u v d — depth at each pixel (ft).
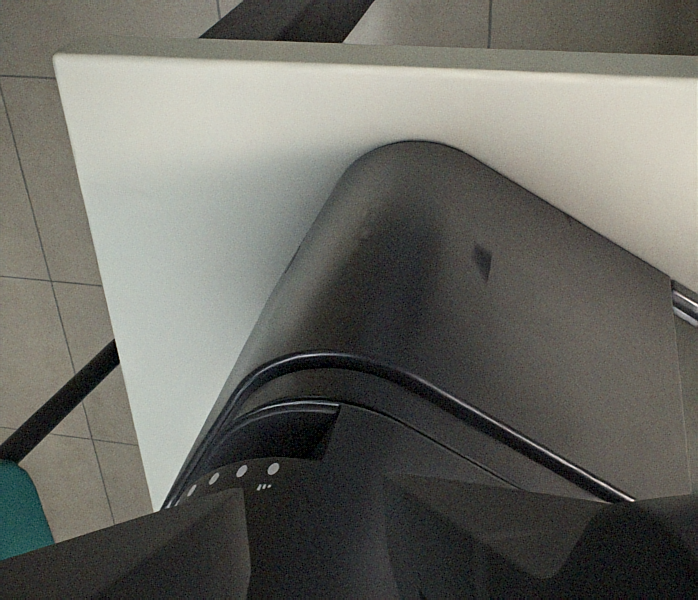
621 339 0.904
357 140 1.063
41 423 2.108
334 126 1.059
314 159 1.089
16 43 3.869
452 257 0.860
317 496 0.586
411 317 0.764
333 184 1.102
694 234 1.035
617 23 3.284
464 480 0.653
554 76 0.973
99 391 4.933
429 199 0.927
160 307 1.271
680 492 0.770
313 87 1.038
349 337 0.730
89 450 5.220
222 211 1.159
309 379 0.704
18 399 5.113
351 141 1.065
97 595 0.187
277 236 1.162
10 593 0.193
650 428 0.817
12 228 4.436
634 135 0.987
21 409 5.154
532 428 0.734
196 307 1.257
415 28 3.456
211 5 3.585
